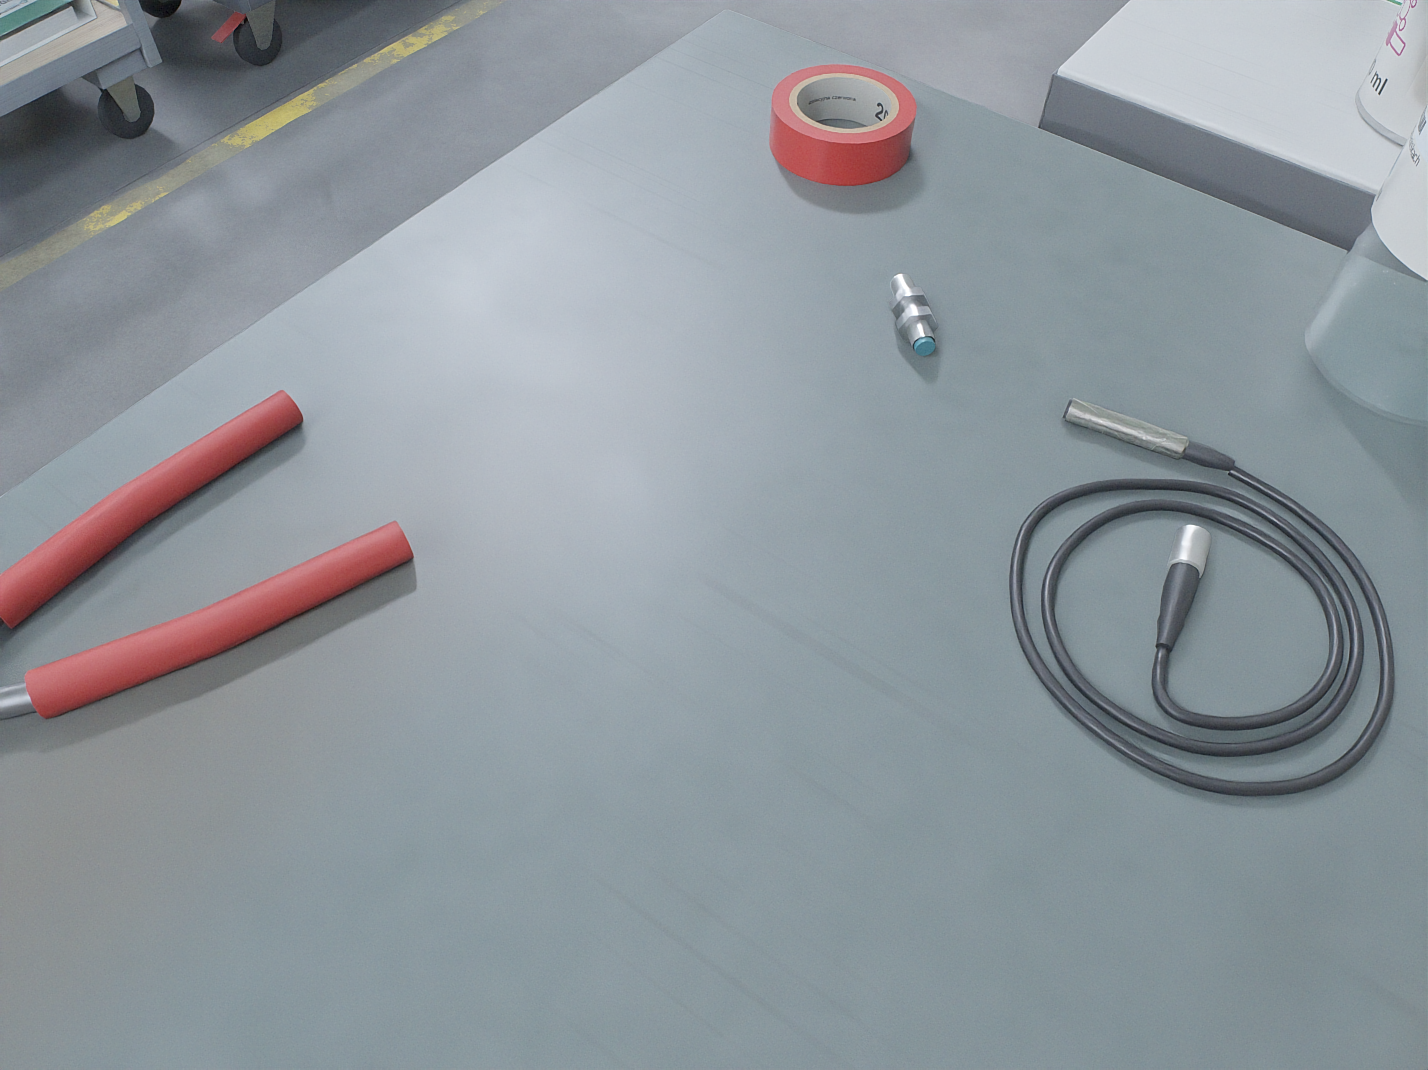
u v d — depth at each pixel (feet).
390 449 1.124
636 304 1.266
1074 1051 0.783
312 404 1.161
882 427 1.155
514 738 0.927
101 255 5.770
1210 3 1.744
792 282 1.295
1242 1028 0.794
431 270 1.297
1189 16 1.715
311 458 1.114
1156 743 0.935
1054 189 1.420
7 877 0.843
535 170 1.424
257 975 0.804
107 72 5.969
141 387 5.176
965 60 7.127
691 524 1.071
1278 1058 0.781
